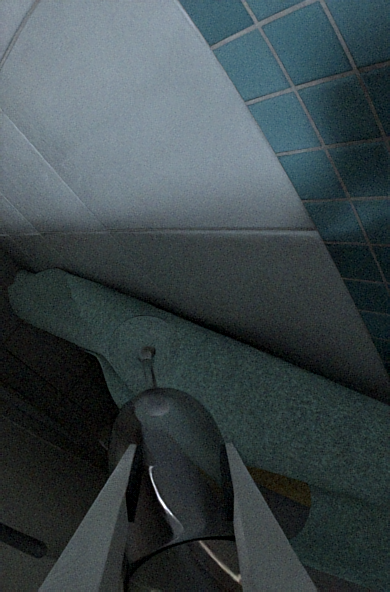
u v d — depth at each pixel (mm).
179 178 283
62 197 472
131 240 441
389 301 241
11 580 316
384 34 120
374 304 253
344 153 176
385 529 293
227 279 367
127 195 357
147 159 288
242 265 328
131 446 147
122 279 595
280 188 225
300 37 142
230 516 119
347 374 365
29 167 461
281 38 147
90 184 389
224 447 146
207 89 197
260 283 333
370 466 271
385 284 232
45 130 352
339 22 127
